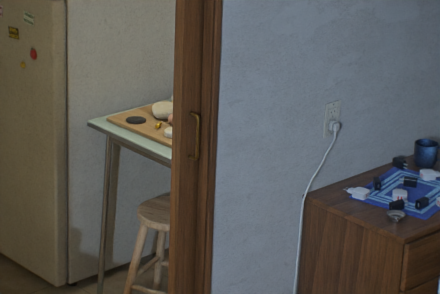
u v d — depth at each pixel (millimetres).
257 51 3901
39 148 4845
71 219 4930
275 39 3942
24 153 4932
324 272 4252
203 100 3839
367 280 4112
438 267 4108
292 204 4243
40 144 4834
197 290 4073
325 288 4266
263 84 3965
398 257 3989
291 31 3982
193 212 3979
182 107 3807
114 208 5072
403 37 4392
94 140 4891
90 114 4837
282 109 4064
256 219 4137
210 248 4004
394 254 3999
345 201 4188
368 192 4204
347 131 4332
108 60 4819
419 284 4074
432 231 4037
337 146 4318
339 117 4269
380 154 4503
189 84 3799
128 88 4932
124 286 5103
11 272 5178
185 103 3811
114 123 4692
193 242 4020
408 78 4483
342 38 4165
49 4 4581
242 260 4150
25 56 4772
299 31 4008
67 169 4853
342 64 4206
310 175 4263
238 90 3895
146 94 5008
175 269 4007
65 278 5003
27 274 5167
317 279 4285
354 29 4194
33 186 4938
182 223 3959
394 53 4384
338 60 4185
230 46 3813
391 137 4518
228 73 3842
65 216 4908
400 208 4118
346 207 4144
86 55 4737
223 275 4106
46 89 4719
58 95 4702
